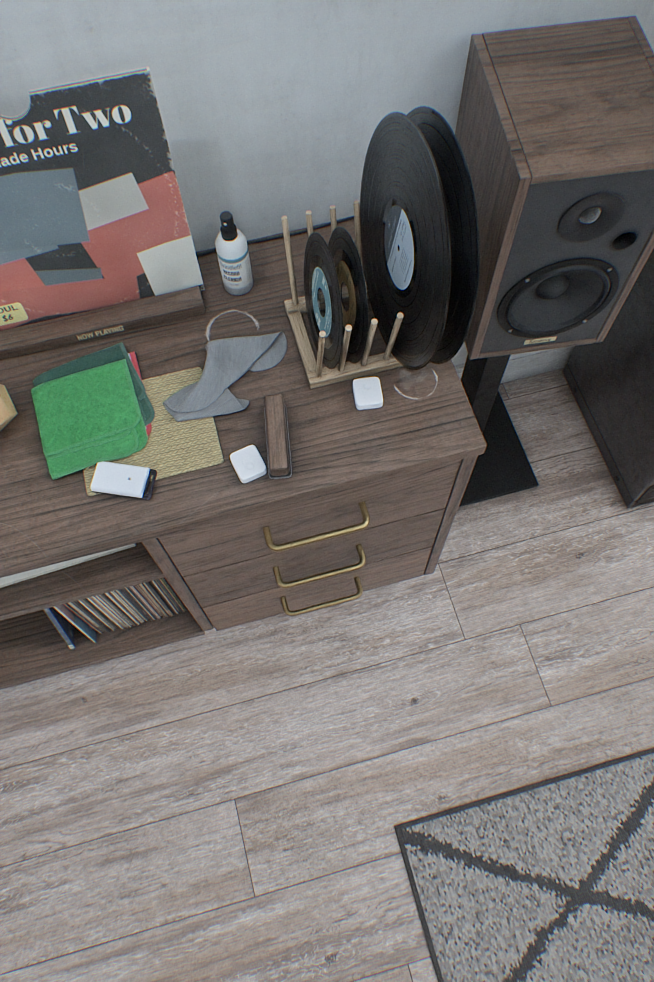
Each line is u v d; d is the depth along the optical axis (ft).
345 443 3.276
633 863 4.682
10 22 2.725
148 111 2.846
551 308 3.682
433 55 3.311
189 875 4.717
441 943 4.526
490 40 3.123
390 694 5.145
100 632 4.697
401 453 3.251
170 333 3.528
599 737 5.007
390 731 5.046
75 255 3.262
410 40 3.216
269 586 4.247
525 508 5.683
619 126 2.910
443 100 3.539
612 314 3.713
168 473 3.221
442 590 5.436
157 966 4.521
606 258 3.321
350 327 2.928
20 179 2.930
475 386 4.916
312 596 4.655
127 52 2.937
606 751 4.970
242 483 3.207
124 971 4.514
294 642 5.302
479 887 4.643
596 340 3.910
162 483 3.213
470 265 2.704
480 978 4.450
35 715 5.130
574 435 5.928
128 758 5.007
